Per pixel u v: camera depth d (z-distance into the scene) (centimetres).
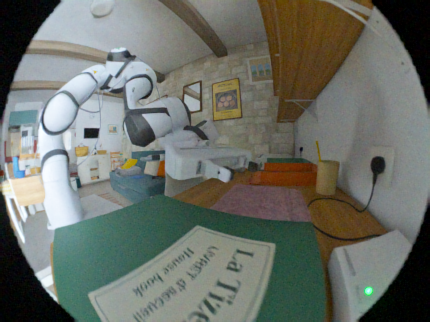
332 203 20.9
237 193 33.5
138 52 132.8
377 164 9.7
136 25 77.1
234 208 25.0
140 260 8.1
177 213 19.3
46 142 11.1
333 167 24.7
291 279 5.6
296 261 7.4
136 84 30.1
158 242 11.6
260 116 151.8
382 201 7.5
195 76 190.1
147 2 47.8
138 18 66.9
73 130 371.3
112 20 49.5
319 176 28.8
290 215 19.0
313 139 62.9
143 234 12.6
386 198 6.5
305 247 8.9
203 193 38.7
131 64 32.8
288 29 14.5
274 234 12.6
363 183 16.0
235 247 11.3
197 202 32.0
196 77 190.0
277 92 118.9
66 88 13.1
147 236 12.4
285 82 40.2
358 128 18.5
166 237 12.8
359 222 10.3
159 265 8.1
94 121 245.6
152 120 25.2
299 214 19.7
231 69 162.0
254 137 157.3
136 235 12.0
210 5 71.1
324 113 42.3
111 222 13.2
